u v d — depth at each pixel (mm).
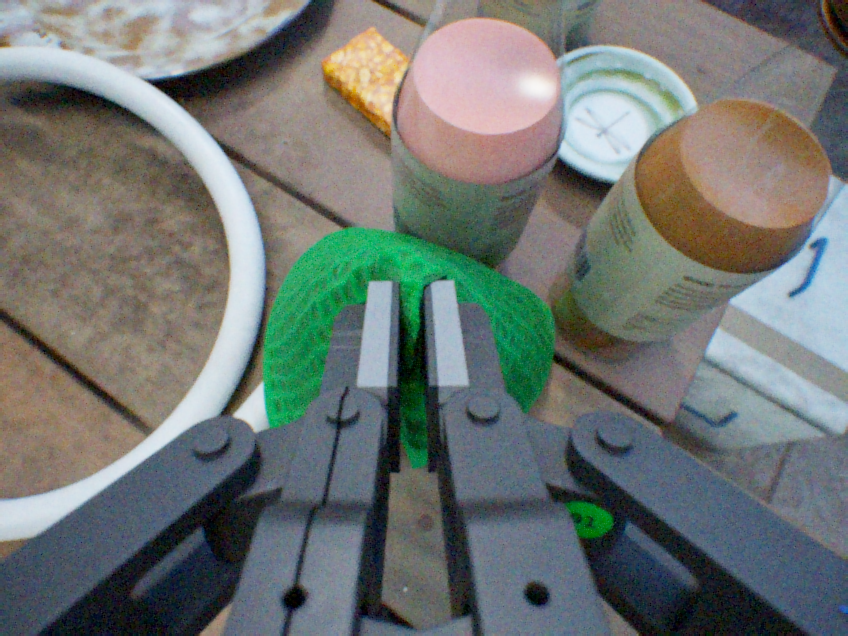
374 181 291
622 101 303
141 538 59
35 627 51
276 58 319
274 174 292
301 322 167
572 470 72
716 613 59
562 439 78
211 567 76
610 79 305
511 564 51
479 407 75
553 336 251
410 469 240
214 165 264
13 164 288
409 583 224
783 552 57
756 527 60
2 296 262
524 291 220
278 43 323
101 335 257
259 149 296
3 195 281
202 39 318
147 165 291
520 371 200
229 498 68
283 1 308
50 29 299
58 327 257
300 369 181
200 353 255
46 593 54
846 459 982
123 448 239
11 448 237
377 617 71
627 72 303
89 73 263
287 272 271
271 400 222
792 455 982
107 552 58
